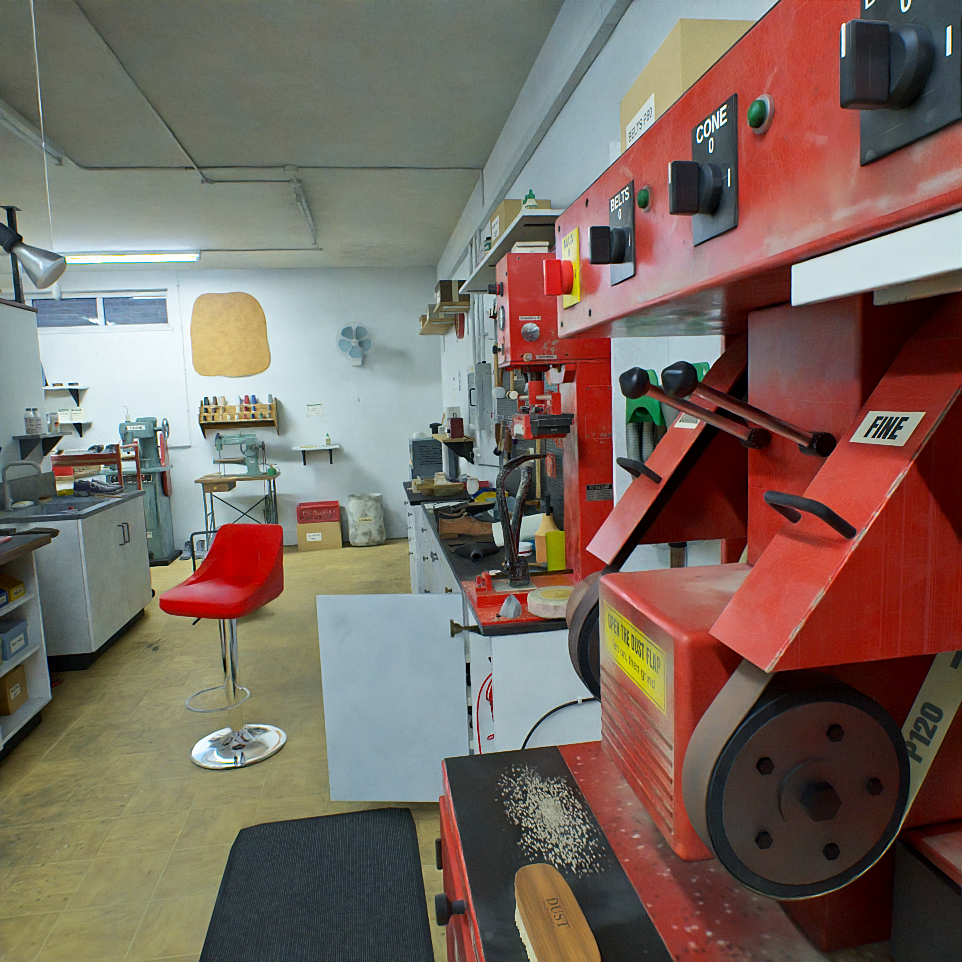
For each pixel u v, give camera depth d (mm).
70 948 1853
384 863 2166
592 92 2162
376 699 2257
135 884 2108
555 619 1799
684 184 572
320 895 2031
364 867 2152
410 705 2252
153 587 5705
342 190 4453
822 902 705
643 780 701
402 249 6276
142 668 3909
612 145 1650
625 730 747
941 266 362
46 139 3330
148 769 2798
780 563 555
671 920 768
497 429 3877
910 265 384
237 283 6849
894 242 394
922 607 510
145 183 4130
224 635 2872
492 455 4401
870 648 507
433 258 6734
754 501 799
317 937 1867
